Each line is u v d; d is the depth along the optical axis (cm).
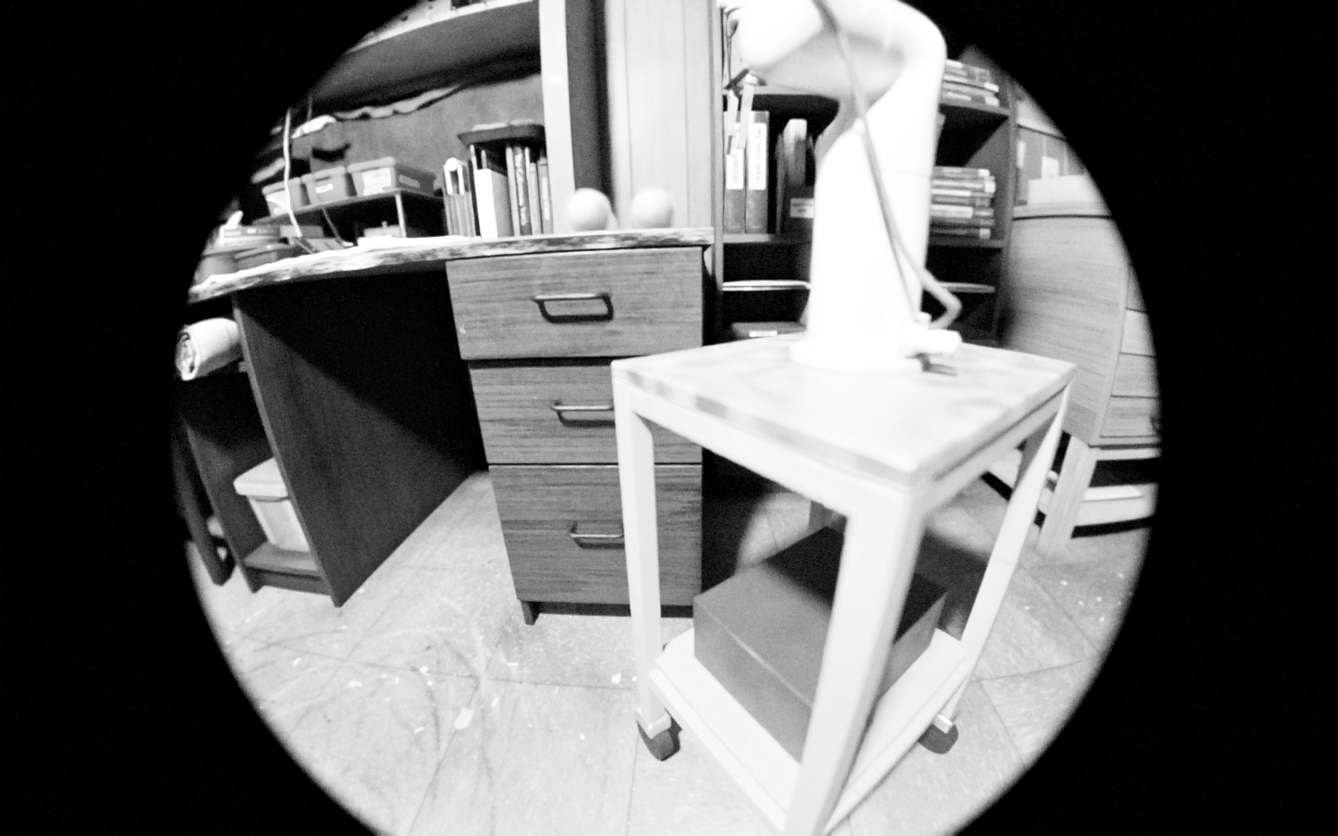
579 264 58.2
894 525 20.4
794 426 24.4
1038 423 32.9
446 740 63.6
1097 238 75.9
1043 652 72.4
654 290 58.9
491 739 64.3
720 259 109.9
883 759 41.5
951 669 49.5
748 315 143.1
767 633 45.3
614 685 74.4
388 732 63.9
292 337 79.7
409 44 92.6
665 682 52.8
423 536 119.2
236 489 90.1
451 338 142.8
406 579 101.6
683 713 48.7
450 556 110.5
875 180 30.4
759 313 142.6
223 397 86.7
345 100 118.0
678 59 118.2
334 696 69.3
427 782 56.6
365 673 74.9
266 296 72.6
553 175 97.3
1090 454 86.1
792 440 24.7
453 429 144.3
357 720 65.3
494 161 98.0
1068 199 83.6
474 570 105.2
